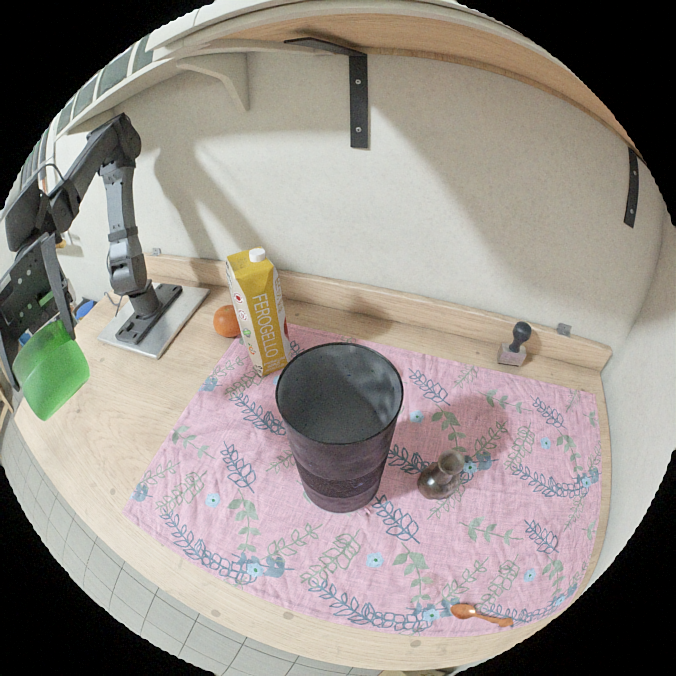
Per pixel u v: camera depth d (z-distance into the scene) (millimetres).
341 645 231
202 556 313
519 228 424
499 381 502
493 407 467
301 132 437
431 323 586
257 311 429
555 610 183
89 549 845
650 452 255
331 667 618
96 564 794
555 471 373
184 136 487
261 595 282
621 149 227
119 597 694
